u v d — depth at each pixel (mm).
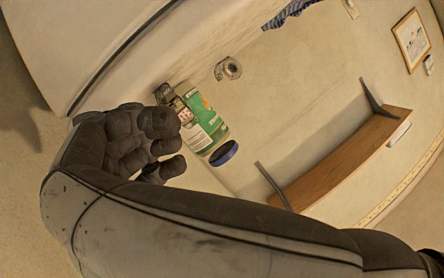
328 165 823
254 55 755
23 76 241
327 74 777
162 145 154
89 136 72
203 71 467
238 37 340
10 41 223
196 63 290
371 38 718
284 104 816
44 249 139
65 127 299
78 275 155
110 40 171
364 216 1040
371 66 761
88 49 172
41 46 164
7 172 147
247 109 820
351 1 646
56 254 150
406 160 928
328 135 861
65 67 175
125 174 137
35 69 172
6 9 135
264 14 280
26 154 191
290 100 811
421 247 611
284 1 272
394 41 713
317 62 762
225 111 821
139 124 109
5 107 180
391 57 741
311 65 766
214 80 783
